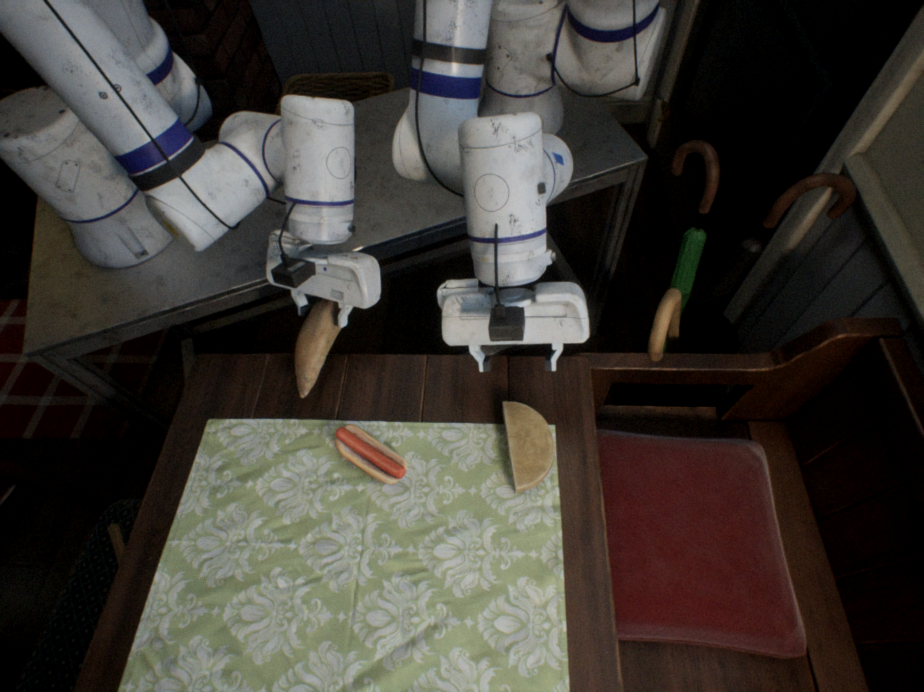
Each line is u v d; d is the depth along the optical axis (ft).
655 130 7.183
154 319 3.302
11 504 3.050
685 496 3.066
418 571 2.382
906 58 2.719
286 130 2.346
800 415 3.469
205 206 2.380
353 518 2.523
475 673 2.165
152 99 2.172
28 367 6.034
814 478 3.315
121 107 2.089
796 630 2.776
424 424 2.758
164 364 5.971
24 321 6.390
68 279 3.435
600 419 3.793
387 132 4.050
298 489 2.614
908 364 2.606
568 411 2.752
